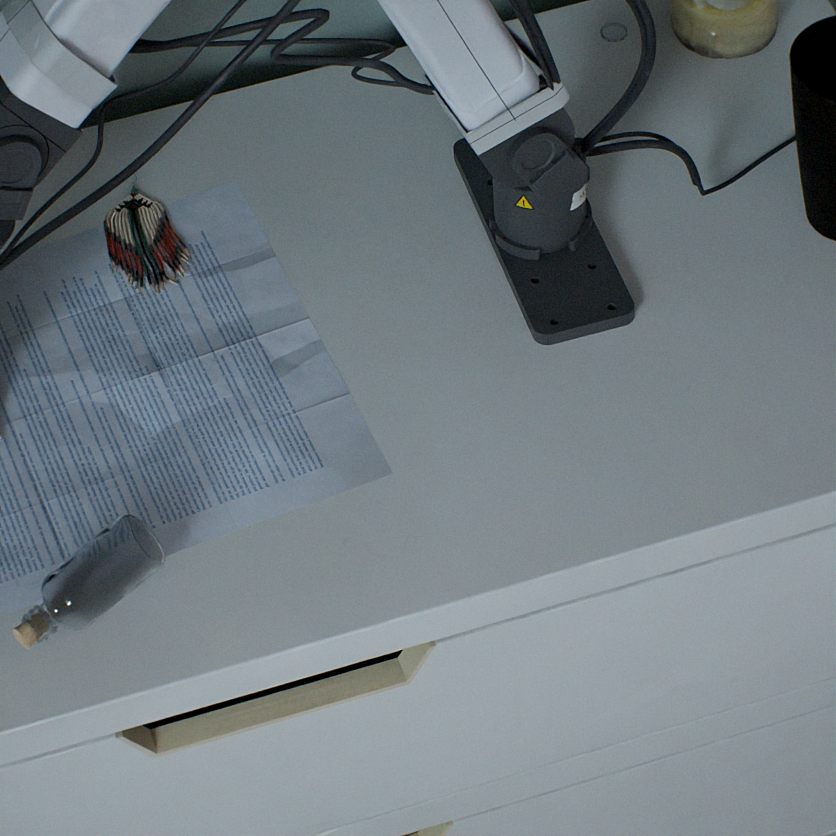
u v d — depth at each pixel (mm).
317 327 1603
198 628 1445
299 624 1442
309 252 1650
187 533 1494
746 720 1643
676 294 1601
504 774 1600
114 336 1609
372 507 1498
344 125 1733
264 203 1685
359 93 1755
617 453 1514
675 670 1572
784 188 1661
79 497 1518
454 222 1660
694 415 1531
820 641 1600
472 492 1501
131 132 1744
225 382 1575
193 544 1488
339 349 1588
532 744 1584
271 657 1430
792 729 1670
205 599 1459
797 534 1509
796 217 1642
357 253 1646
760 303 1591
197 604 1457
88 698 1416
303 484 1514
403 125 1729
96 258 1659
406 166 1700
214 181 1703
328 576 1465
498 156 1528
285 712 1479
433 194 1680
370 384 1566
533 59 1539
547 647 1509
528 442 1525
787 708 1648
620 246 1634
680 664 1569
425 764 1563
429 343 1587
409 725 1525
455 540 1477
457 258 1637
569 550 1466
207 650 1434
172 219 1680
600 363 1565
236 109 1752
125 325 1615
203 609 1454
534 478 1505
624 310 1581
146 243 1663
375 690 1486
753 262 1616
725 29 1736
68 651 1440
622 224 1648
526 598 1464
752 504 1480
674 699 1597
